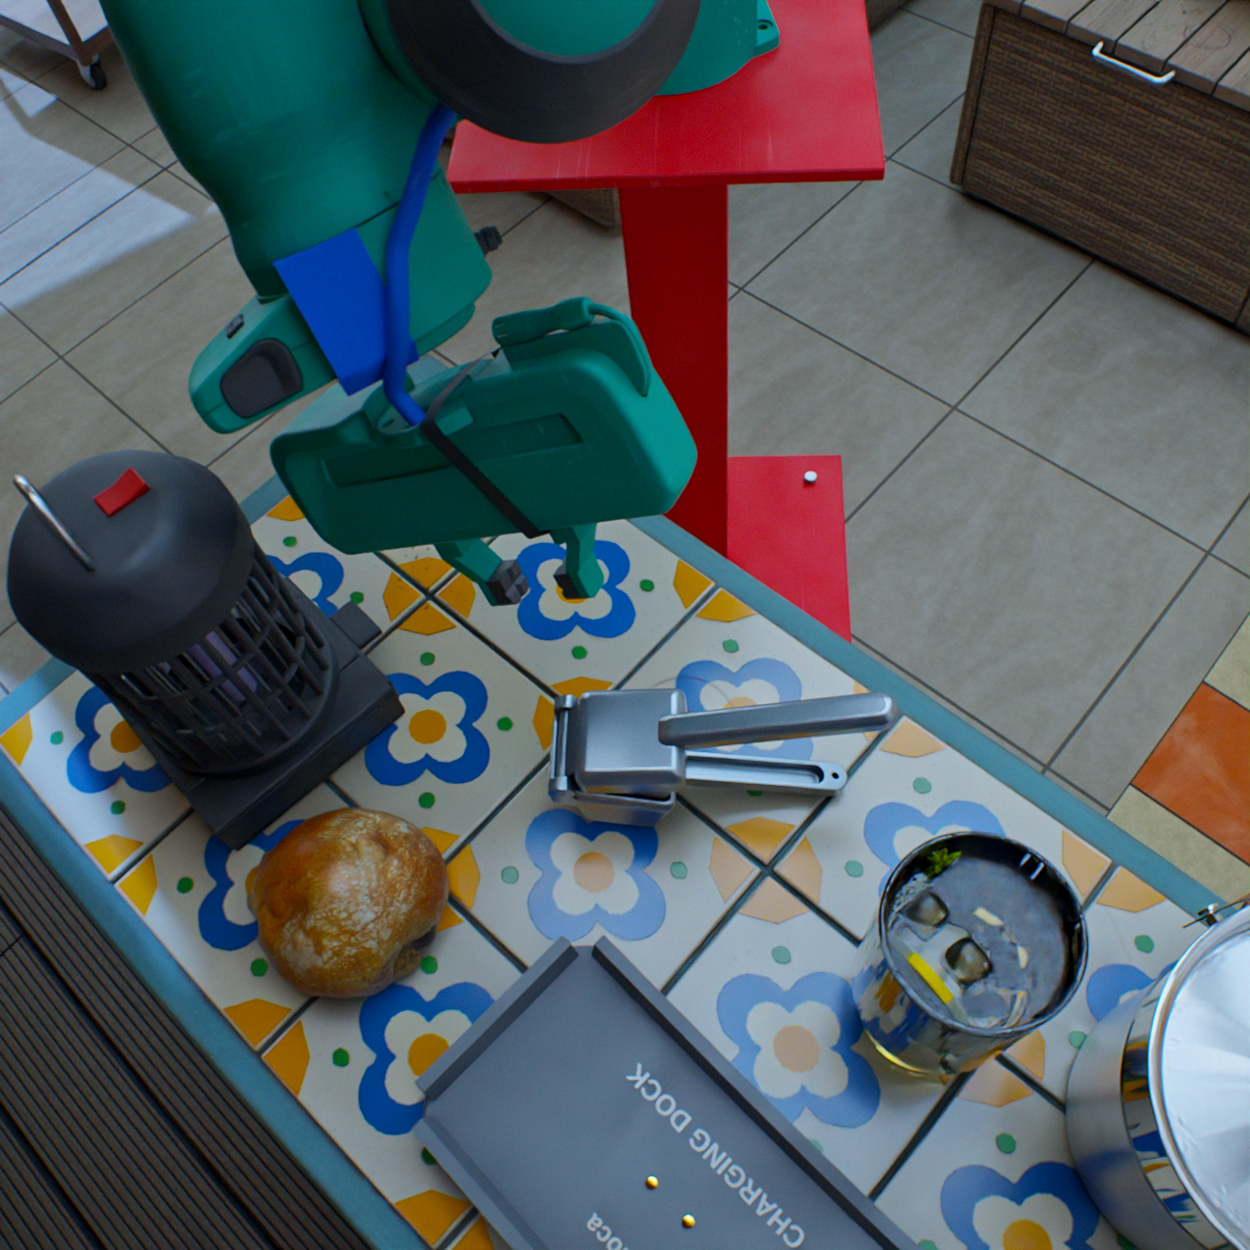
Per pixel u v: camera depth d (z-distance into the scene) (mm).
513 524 476
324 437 472
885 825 599
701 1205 501
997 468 1712
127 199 2220
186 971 589
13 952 1444
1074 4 1623
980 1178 509
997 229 1975
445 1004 569
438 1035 562
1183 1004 420
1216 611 1559
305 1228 1252
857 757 621
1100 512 1657
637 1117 523
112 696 532
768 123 850
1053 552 1628
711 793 616
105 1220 1267
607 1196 506
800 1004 556
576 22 306
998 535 1650
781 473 1725
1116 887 572
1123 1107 434
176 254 2117
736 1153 511
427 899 562
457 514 488
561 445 442
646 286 1083
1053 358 1814
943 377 1812
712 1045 525
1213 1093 401
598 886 594
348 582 707
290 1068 559
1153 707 1494
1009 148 1851
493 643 677
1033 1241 493
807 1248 489
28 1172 1299
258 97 361
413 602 695
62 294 2090
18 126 2399
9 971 1429
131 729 665
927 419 1771
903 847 592
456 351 1927
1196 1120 398
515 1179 513
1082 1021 541
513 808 621
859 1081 535
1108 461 1702
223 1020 578
